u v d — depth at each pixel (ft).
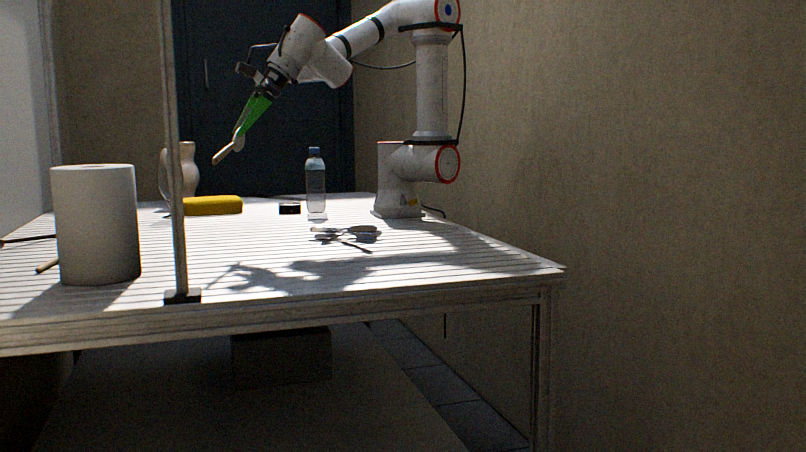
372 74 12.490
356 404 6.495
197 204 6.924
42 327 3.359
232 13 12.878
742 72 4.211
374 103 12.480
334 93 13.692
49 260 4.542
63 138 9.747
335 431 5.934
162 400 6.640
